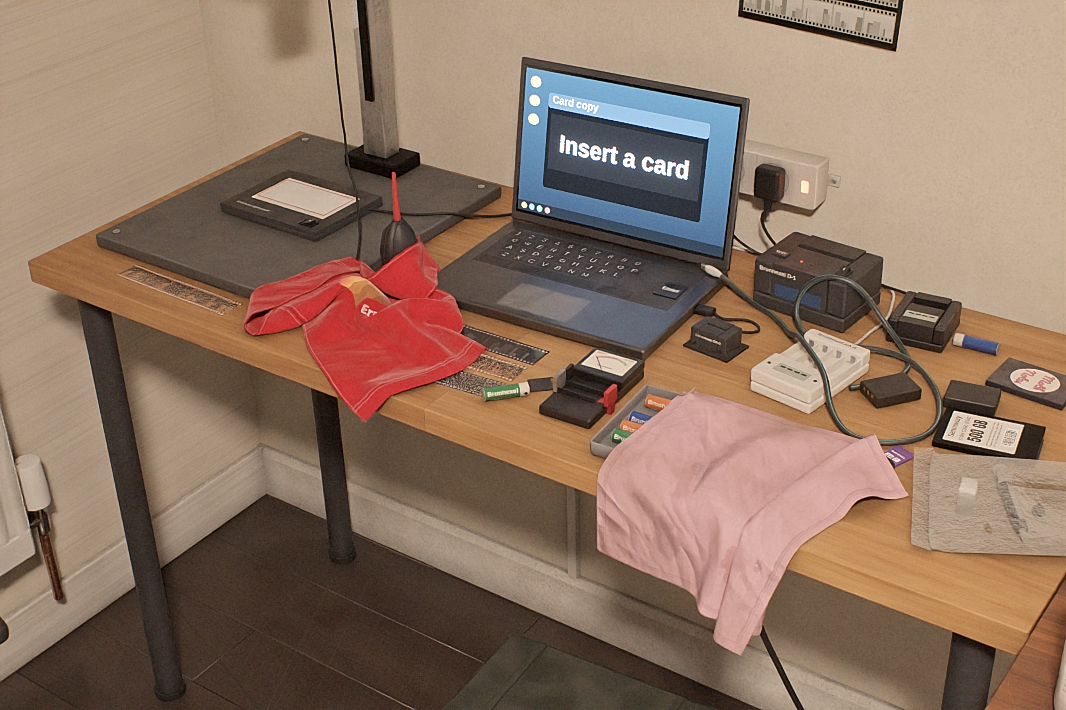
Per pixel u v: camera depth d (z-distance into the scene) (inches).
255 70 90.75
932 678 80.44
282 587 99.33
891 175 68.93
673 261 72.40
